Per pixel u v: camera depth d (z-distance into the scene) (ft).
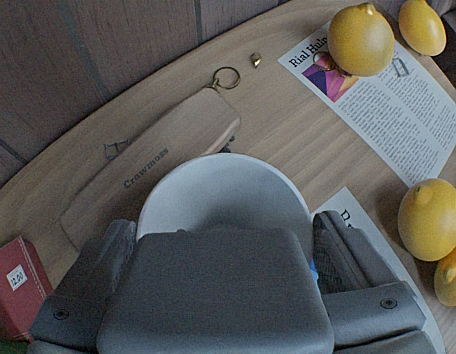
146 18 0.816
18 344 0.670
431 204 0.721
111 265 0.400
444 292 0.721
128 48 0.872
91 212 0.769
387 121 0.991
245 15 1.078
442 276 0.725
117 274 0.426
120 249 0.440
